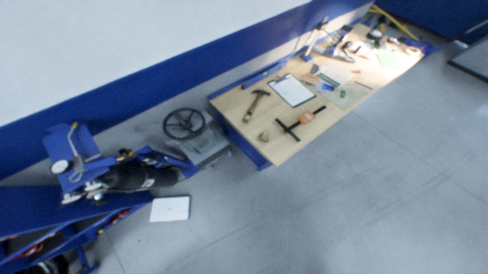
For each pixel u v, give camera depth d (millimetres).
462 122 2049
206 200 1567
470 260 1393
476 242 1455
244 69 1024
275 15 794
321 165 1752
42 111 518
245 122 969
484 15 2342
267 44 952
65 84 494
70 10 376
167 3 480
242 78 1089
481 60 2262
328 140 1893
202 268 1330
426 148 1872
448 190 1659
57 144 574
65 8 369
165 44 580
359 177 1701
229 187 1627
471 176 1731
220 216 1507
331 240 1438
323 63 1244
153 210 1464
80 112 599
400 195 1627
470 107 2163
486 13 2319
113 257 1351
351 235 1459
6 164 592
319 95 1097
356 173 1720
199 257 1363
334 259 1376
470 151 1866
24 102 469
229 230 1457
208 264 1343
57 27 386
